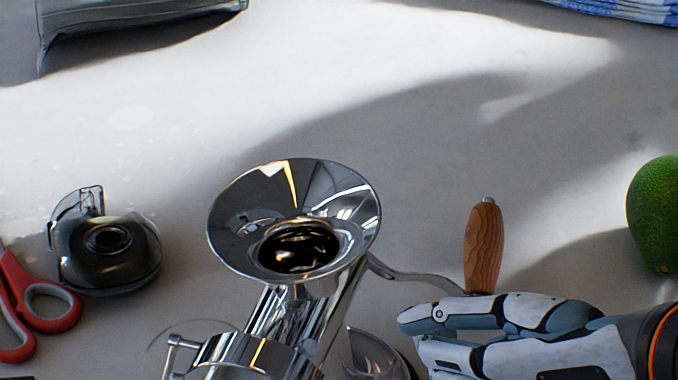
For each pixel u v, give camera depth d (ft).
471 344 3.059
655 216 3.948
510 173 4.304
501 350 2.987
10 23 4.910
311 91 4.585
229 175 4.391
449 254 4.133
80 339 4.052
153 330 4.051
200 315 4.071
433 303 3.111
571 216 4.183
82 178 4.434
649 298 3.979
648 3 4.610
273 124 4.509
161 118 4.566
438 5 4.786
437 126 4.447
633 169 4.274
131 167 4.445
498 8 4.754
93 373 3.976
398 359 3.836
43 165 4.482
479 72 4.577
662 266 3.950
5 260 4.204
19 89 4.703
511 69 4.574
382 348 3.857
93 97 4.650
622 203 4.197
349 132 4.461
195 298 4.110
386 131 4.451
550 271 4.066
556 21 4.694
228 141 4.480
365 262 3.648
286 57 4.691
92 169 4.454
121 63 4.738
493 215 4.018
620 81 4.503
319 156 4.409
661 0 4.602
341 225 3.489
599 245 4.108
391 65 4.628
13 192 4.421
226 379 3.388
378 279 4.099
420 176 4.326
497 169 4.318
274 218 3.537
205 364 3.345
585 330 2.917
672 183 3.959
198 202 4.332
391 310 4.028
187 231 4.267
